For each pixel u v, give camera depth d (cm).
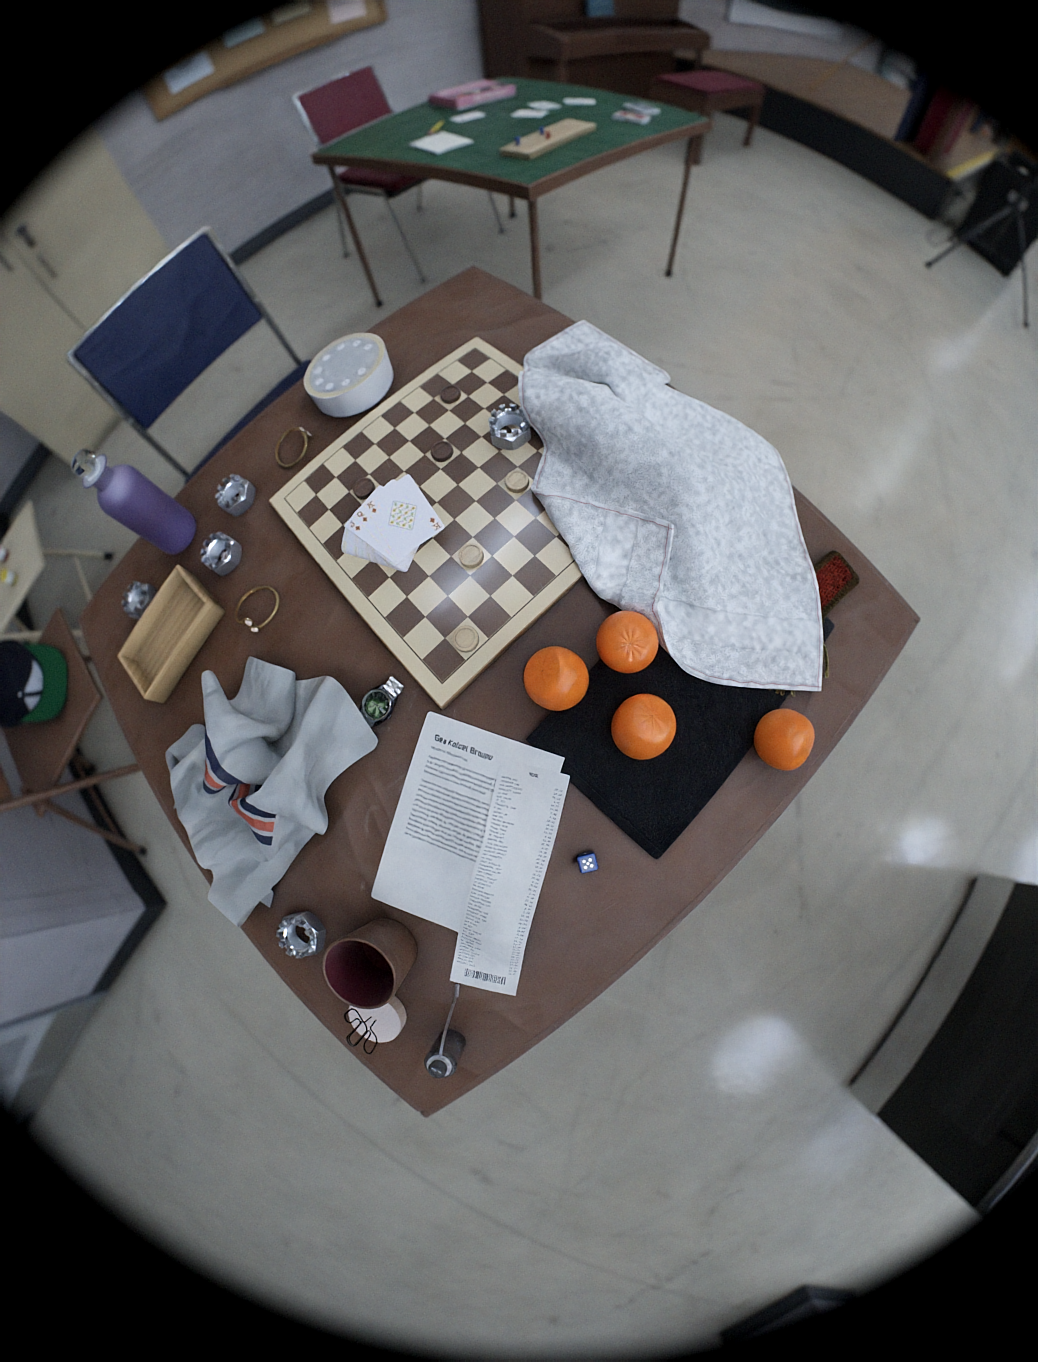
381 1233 87.9
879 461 138.8
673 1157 96.4
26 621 131.8
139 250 103.1
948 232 182.7
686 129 85.6
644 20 128.5
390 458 58.2
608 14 116.4
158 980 108.8
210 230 60.8
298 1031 107.1
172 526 53.3
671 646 52.4
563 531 53.5
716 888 114.6
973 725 120.1
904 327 154.7
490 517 56.0
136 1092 96.9
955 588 129.2
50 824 90.9
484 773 51.4
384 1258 84.0
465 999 46.4
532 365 61.6
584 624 54.5
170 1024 105.3
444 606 54.0
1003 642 125.1
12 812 78.8
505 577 54.5
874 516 134.5
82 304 99.5
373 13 84.6
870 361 148.9
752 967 109.6
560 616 54.7
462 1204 92.9
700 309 153.2
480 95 87.1
